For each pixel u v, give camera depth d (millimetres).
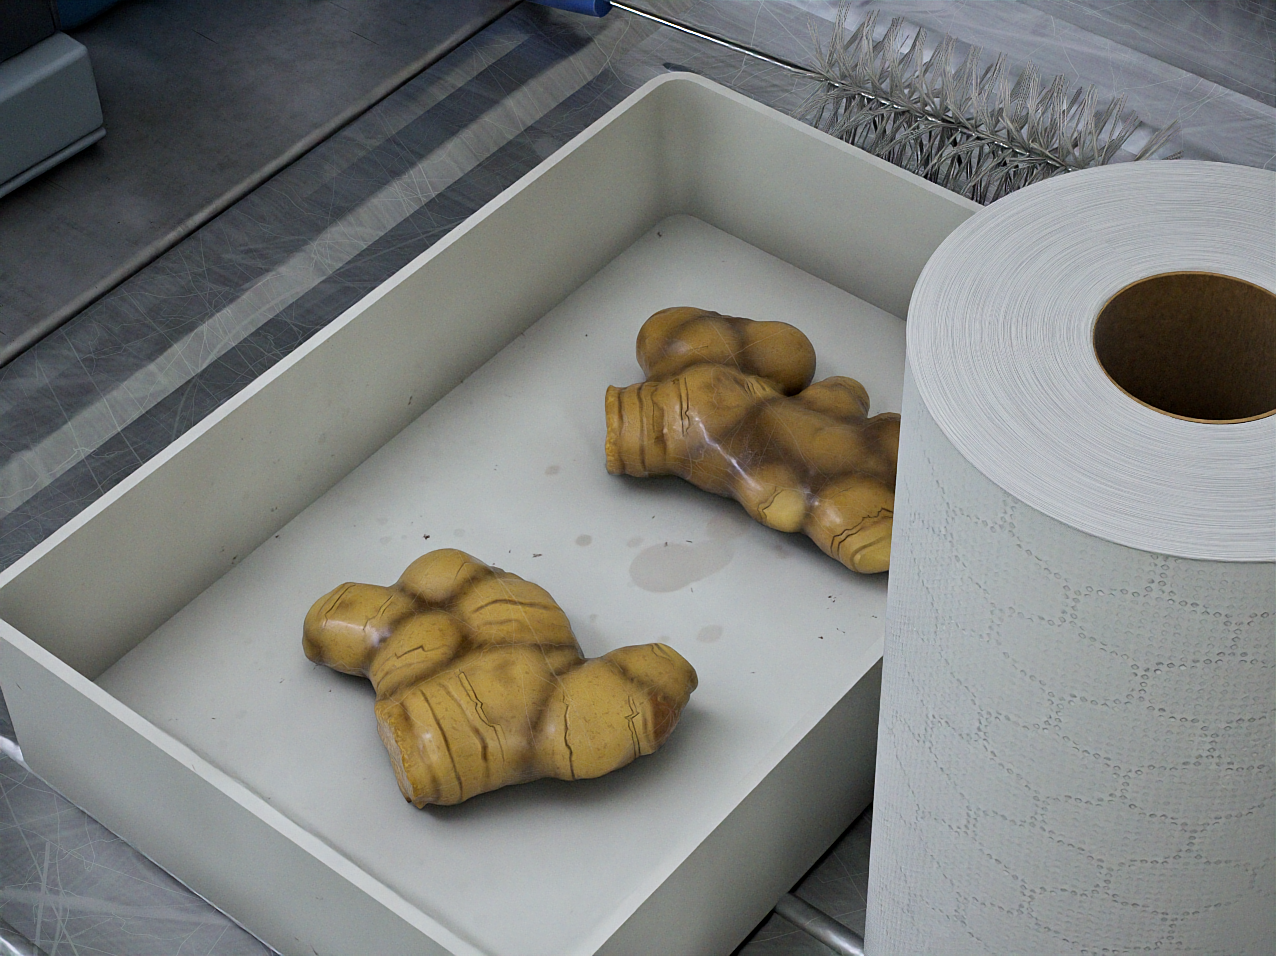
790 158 810
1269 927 519
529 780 678
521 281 805
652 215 851
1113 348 495
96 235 857
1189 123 887
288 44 932
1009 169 822
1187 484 448
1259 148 876
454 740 667
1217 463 451
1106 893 508
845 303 826
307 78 917
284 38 934
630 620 731
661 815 682
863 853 679
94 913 671
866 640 724
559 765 670
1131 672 460
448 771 666
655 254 845
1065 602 456
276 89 913
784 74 923
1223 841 492
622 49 935
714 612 733
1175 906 507
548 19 939
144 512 704
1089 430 458
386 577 745
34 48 862
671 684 682
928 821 530
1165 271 488
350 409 761
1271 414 460
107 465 790
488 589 706
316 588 743
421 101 905
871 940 597
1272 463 451
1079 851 501
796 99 913
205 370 819
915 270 802
